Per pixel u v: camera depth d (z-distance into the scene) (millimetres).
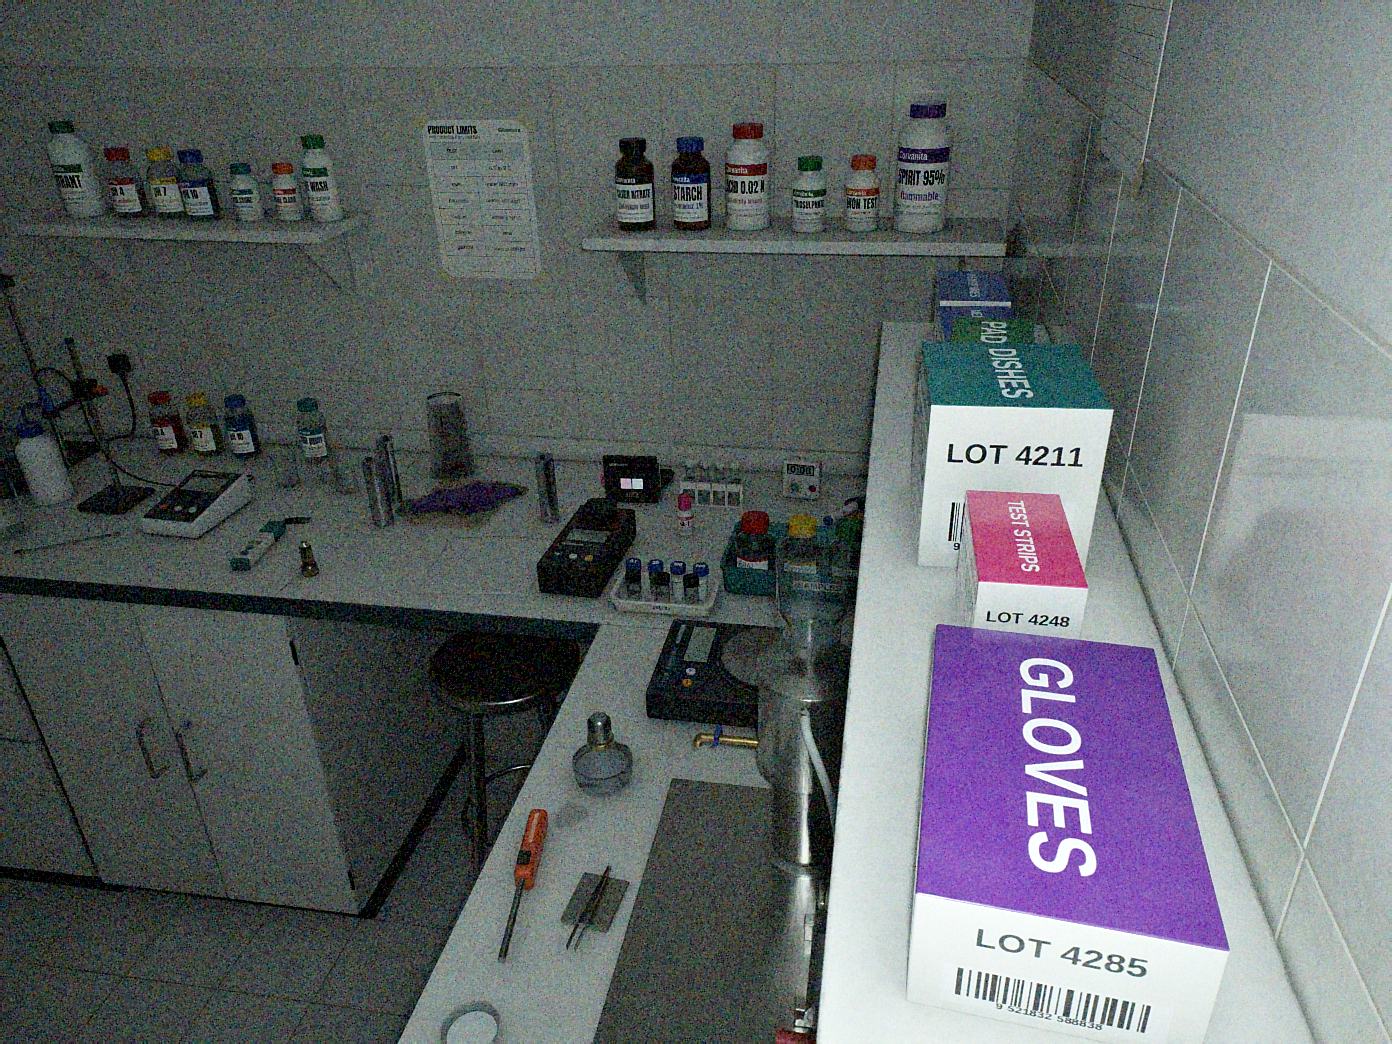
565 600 1712
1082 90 1154
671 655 1478
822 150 1839
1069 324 1120
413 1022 1026
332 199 1944
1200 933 394
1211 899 408
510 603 1709
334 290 2147
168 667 1906
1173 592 663
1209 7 685
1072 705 515
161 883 2212
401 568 1822
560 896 1158
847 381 2031
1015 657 552
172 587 1787
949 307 1097
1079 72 1184
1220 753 559
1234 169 607
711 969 1061
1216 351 609
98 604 1863
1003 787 465
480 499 2017
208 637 1853
